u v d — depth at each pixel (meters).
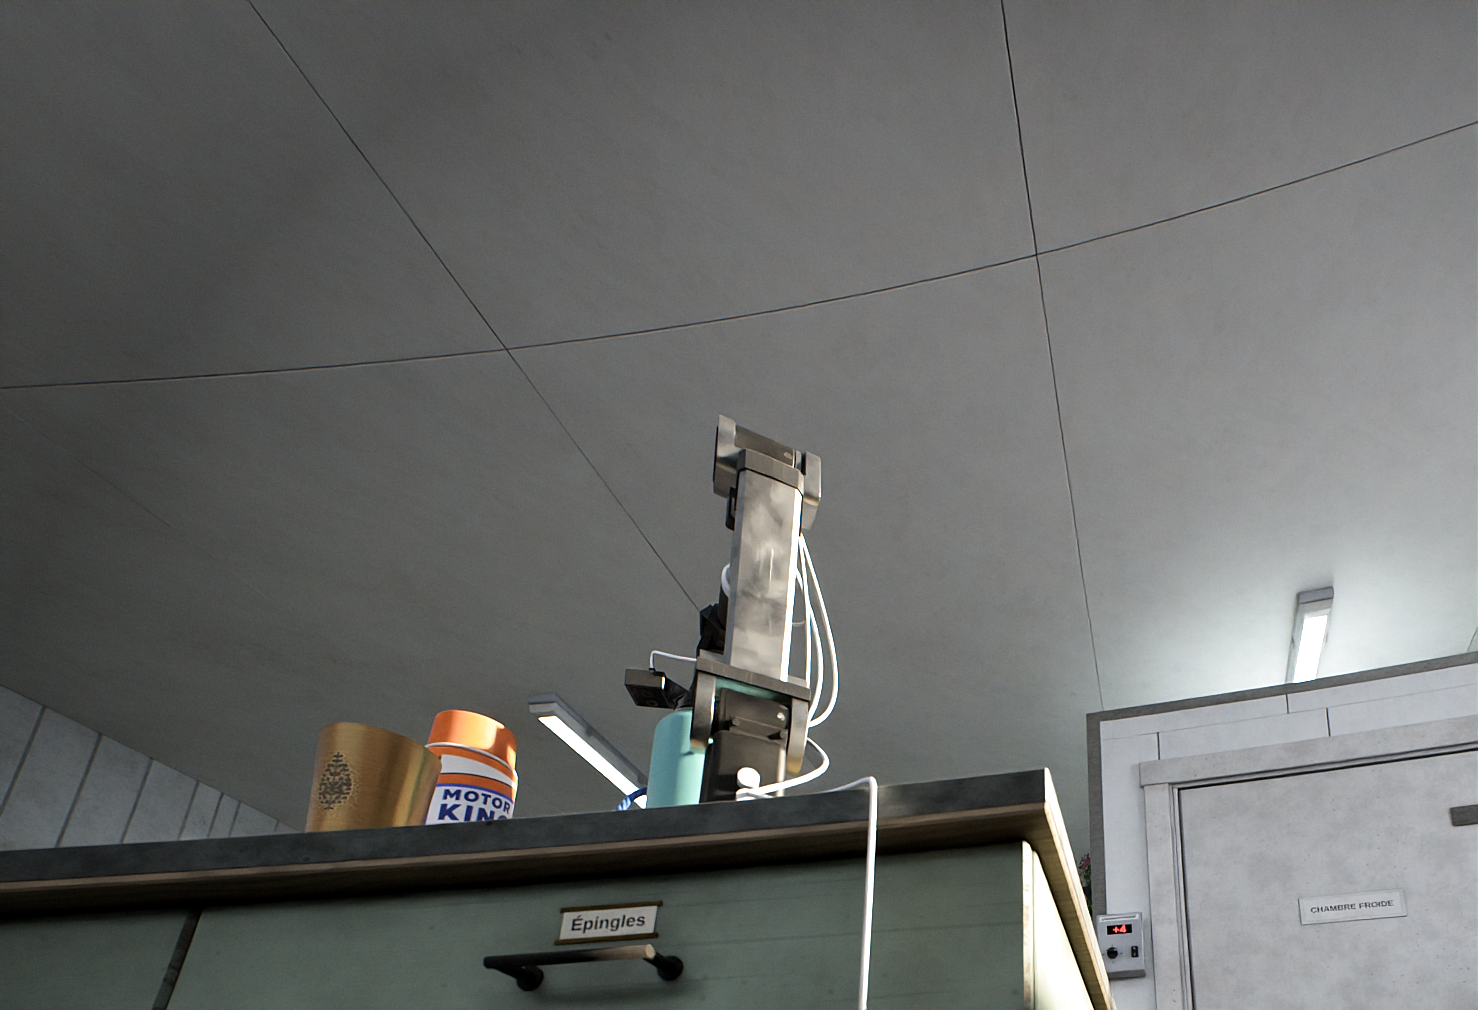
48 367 2.318
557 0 1.688
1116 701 3.224
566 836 0.704
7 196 2.023
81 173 1.973
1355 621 2.904
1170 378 2.189
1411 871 2.440
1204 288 2.028
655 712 3.305
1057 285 2.015
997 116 1.783
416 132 1.853
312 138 1.879
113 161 1.949
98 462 2.527
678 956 0.686
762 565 0.820
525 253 2.005
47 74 1.850
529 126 1.829
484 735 0.997
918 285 2.015
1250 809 2.593
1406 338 2.142
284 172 1.930
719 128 1.809
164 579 2.862
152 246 2.068
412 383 2.263
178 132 1.897
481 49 1.747
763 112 1.787
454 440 2.381
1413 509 2.540
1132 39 1.702
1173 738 2.721
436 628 2.969
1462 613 2.899
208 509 2.626
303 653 3.110
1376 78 1.762
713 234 1.951
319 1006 0.728
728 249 1.972
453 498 2.531
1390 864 2.458
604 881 0.722
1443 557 2.694
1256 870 2.526
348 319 2.151
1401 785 2.529
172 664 3.196
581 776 3.697
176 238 2.050
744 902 0.692
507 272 2.038
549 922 0.718
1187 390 2.215
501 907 0.731
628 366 2.187
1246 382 2.204
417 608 2.897
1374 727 2.603
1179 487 2.441
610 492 2.482
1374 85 1.770
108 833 3.544
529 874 0.732
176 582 2.869
